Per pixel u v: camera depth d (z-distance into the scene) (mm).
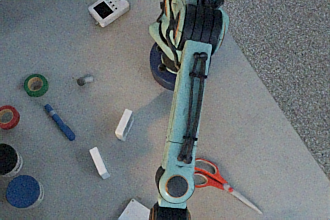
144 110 1048
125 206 961
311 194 971
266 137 1022
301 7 2080
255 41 2008
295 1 2093
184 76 521
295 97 1901
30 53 1107
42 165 996
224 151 1009
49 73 1085
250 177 986
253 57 1976
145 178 984
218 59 1101
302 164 997
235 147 1012
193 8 526
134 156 1004
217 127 1031
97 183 980
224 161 1000
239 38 2014
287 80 1932
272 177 986
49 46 1114
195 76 518
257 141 1018
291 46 1998
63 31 1132
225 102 1056
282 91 1912
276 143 1016
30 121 1036
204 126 1032
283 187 977
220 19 525
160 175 507
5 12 1154
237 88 1070
